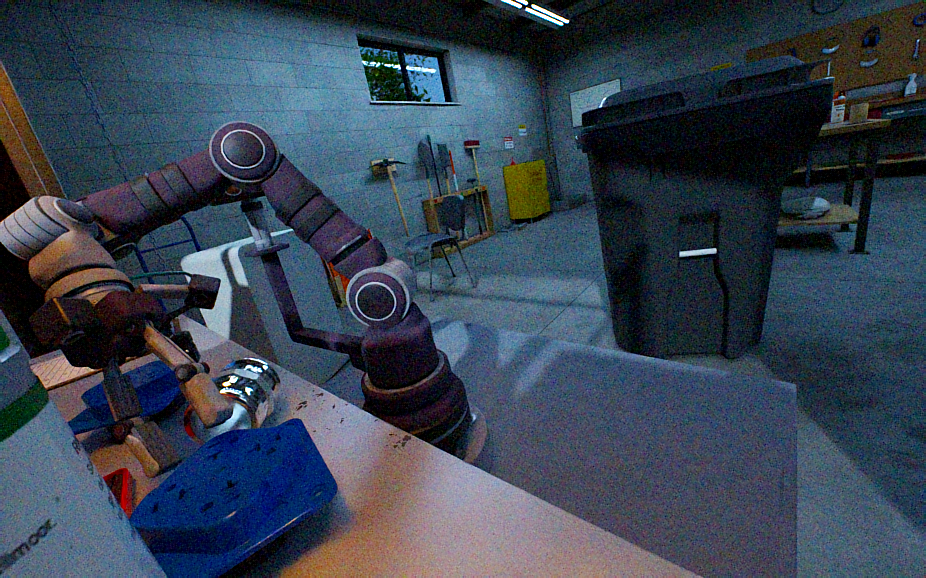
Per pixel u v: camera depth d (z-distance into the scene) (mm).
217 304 1658
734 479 366
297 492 210
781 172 1220
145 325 238
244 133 319
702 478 374
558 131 6804
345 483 248
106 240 289
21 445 75
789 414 430
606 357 630
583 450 444
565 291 2650
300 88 3182
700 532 323
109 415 342
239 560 177
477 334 820
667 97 1224
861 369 1301
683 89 1207
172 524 180
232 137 315
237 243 1733
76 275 230
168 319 489
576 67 6203
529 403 552
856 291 1835
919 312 1555
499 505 210
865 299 1745
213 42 2652
